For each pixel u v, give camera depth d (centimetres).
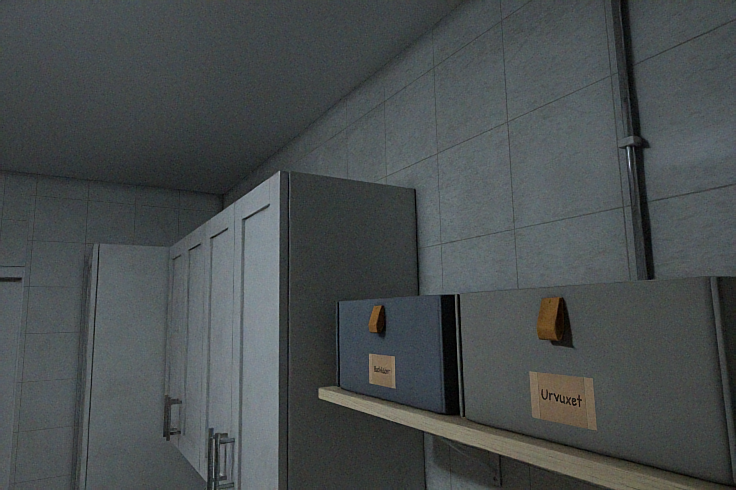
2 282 211.1
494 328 57.3
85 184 224.8
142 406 184.8
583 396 47.0
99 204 226.8
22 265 208.5
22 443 200.8
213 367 132.2
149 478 182.9
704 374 38.3
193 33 111.4
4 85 134.3
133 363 185.0
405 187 110.9
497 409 56.2
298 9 103.4
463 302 62.0
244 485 105.2
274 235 95.7
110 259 185.5
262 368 99.7
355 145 137.7
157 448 185.6
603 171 72.5
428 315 67.9
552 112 80.9
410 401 70.3
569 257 76.7
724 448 36.9
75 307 216.6
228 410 115.6
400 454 101.2
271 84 136.7
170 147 185.6
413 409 68.9
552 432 49.8
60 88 136.7
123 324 185.0
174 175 222.2
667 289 41.0
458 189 99.7
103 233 226.1
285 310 92.3
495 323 57.2
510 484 84.2
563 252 77.6
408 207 110.5
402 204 109.8
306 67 127.7
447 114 104.0
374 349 79.3
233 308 116.6
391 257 106.3
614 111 71.5
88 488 172.7
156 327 190.8
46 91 138.3
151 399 186.7
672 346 40.4
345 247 100.6
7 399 206.9
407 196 110.8
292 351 91.8
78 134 170.8
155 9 102.5
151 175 221.5
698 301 38.9
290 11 104.0
